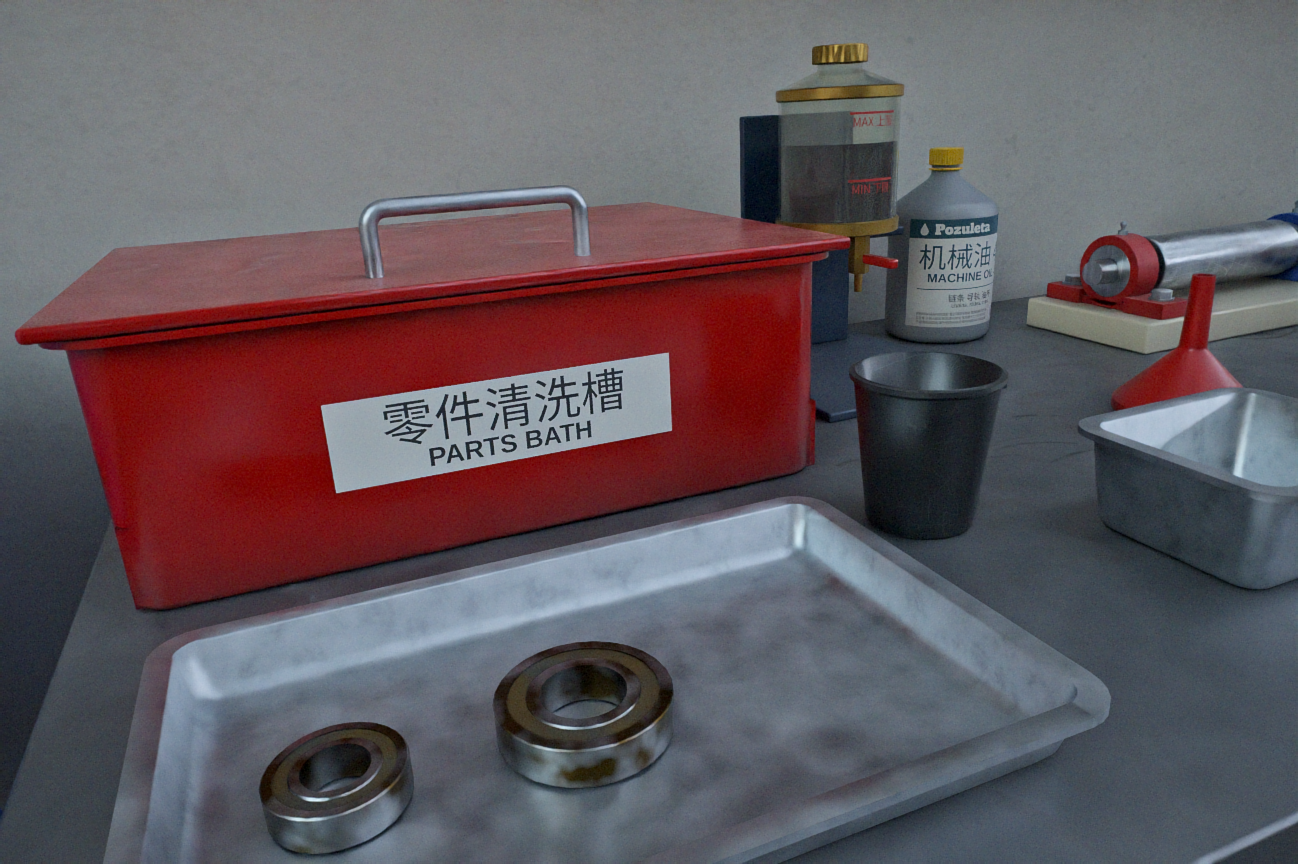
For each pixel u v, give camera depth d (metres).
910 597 0.414
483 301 0.477
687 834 0.307
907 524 0.507
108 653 0.438
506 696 0.355
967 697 0.370
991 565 0.479
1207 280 0.654
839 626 0.425
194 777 0.340
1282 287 0.956
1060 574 0.467
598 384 0.528
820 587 0.460
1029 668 0.351
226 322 0.436
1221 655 0.394
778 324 0.565
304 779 0.327
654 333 0.533
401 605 0.419
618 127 0.873
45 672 0.815
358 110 0.780
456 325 0.486
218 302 0.438
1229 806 0.311
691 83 0.889
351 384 0.473
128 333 0.422
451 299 0.470
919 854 0.298
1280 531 0.422
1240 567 0.437
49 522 0.780
